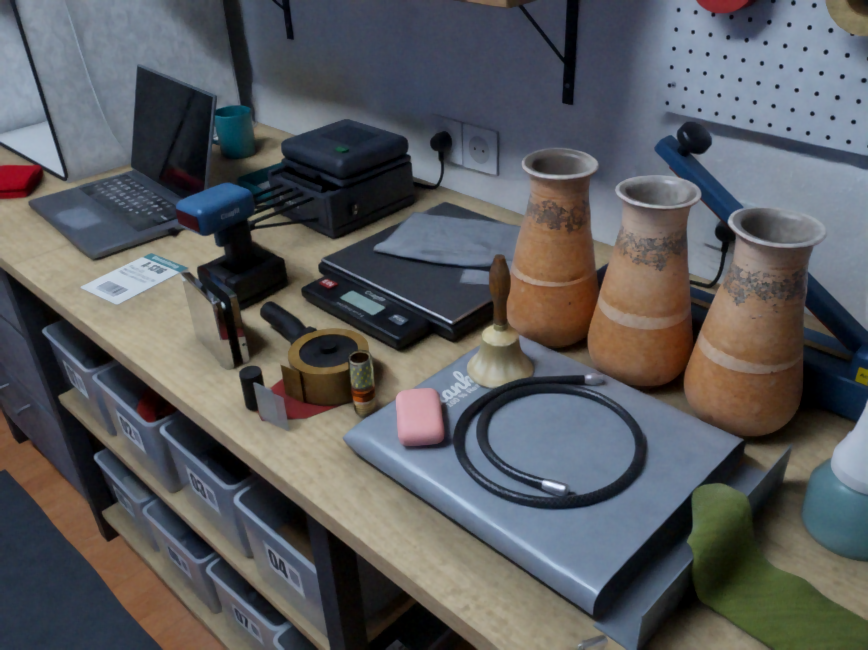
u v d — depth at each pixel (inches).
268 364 43.13
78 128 64.89
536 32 50.53
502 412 36.36
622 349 38.38
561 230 39.55
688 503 33.52
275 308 44.90
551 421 35.72
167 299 49.37
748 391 34.64
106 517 74.68
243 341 42.59
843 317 36.83
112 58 64.84
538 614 29.22
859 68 37.50
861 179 40.40
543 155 40.49
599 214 53.05
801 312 33.75
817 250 43.56
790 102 40.38
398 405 35.67
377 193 56.61
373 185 56.04
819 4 37.56
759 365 34.07
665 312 37.21
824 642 27.38
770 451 35.98
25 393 75.09
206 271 43.28
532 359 39.79
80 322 48.00
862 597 29.31
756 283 32.98
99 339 46.70
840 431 36.92
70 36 61.93
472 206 59.14
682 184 36.75
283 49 69.95
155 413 59.37
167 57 68.14
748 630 28.15
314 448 37.30
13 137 75.52
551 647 28.06
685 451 33.75
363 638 43.74
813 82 39.20
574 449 34.06
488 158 57.56
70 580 73.31
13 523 79.55
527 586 30.28
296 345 40.90
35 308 63.64
